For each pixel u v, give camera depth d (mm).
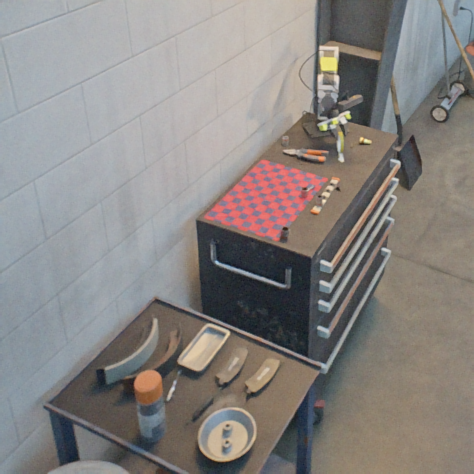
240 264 2352
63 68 1762
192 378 1992
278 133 3045
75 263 2003
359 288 2919
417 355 3113
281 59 2886
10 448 1975
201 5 2247
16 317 1848
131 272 2272
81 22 1779
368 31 3103
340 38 3185
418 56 4913
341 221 2422
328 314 2552
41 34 1671
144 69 2059
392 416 2830
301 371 2030
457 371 3049
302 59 3082
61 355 2060
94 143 1941
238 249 2321
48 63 1713
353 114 3351
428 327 3264
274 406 1923
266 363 2029
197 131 2419
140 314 2188
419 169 4424
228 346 2098
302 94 3180
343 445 2706
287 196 2479
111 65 1922
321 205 2425
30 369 1955
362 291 2984
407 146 4336
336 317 2516
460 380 3008
